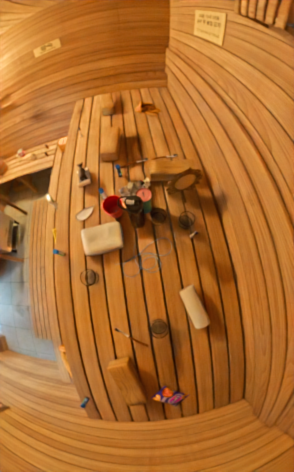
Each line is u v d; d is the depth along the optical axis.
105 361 0.643
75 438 0.224
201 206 0.892
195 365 0.628
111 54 0.905
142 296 0.748
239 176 0.580
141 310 0.727
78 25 0.485
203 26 0.348
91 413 0.510
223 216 0.838
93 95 1.297
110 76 1.132
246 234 0.597
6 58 0.435
